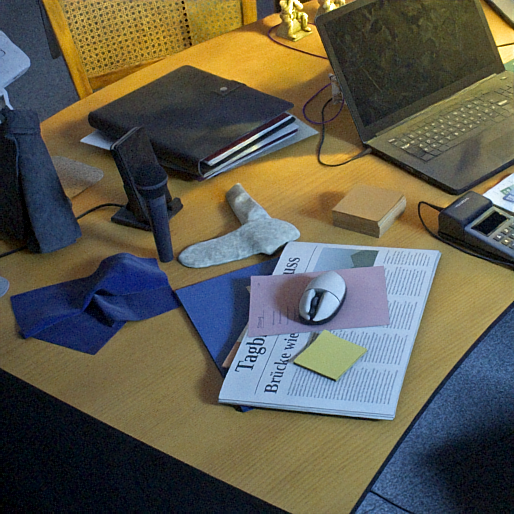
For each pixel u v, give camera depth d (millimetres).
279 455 1681
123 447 1999
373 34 2368
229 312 1947
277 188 2255
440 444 2697
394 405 1719
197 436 1726
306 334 1861
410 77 2407
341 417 1733
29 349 1921
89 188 2311
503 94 2446
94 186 2316
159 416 1767
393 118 2379
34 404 2140
